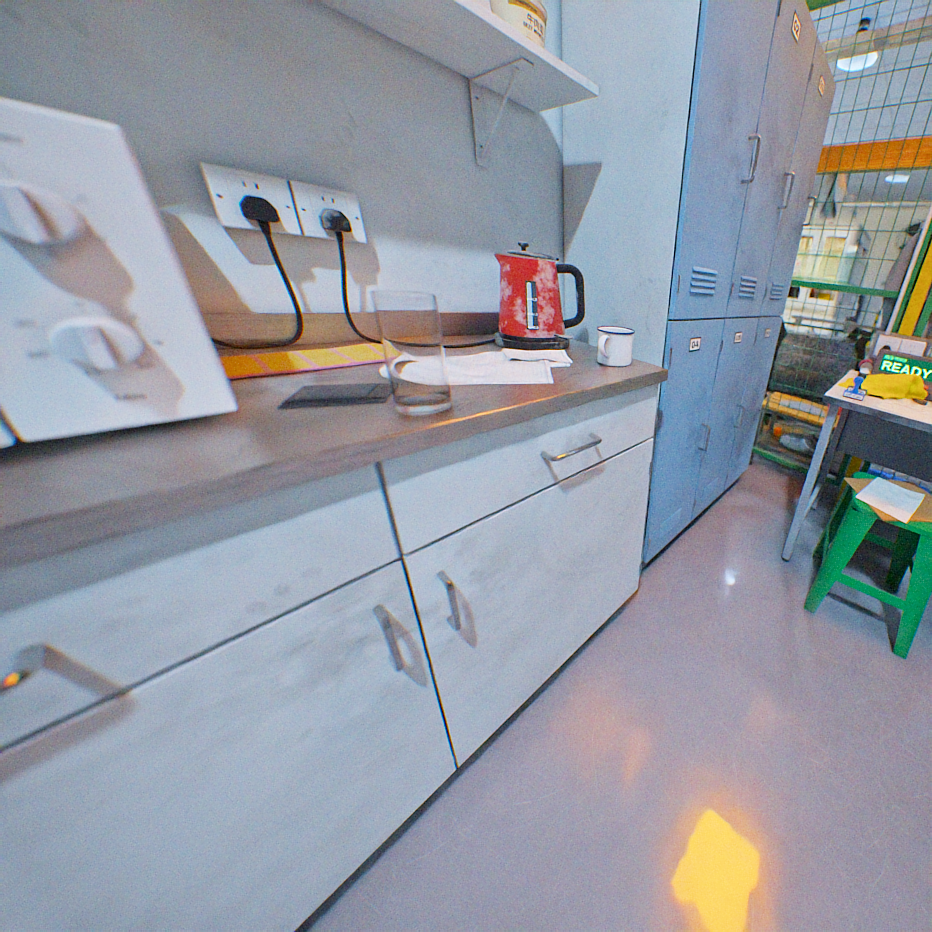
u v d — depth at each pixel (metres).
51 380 0.274
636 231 0.849
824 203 1.600
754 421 1.699
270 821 0.413
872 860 0.663
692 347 0.972
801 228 1.395
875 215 7.394
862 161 1.387
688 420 1.099
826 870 0.644
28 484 0.252
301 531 0.351
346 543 0.387
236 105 0.513
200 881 0.374
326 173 0.605
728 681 0.930
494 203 0.839
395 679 0.489
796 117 1.058
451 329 0.832
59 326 0.261
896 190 6.041
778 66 0.888
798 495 1.830
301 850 0.455
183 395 0.328
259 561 0.332
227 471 0.291
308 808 0.445
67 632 0.257
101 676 0.276
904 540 1.233
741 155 0.876
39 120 0.242
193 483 0.274
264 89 0.528
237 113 0.516
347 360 0.570
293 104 0.554
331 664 0.414
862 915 0.602
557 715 0.814
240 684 0.349
